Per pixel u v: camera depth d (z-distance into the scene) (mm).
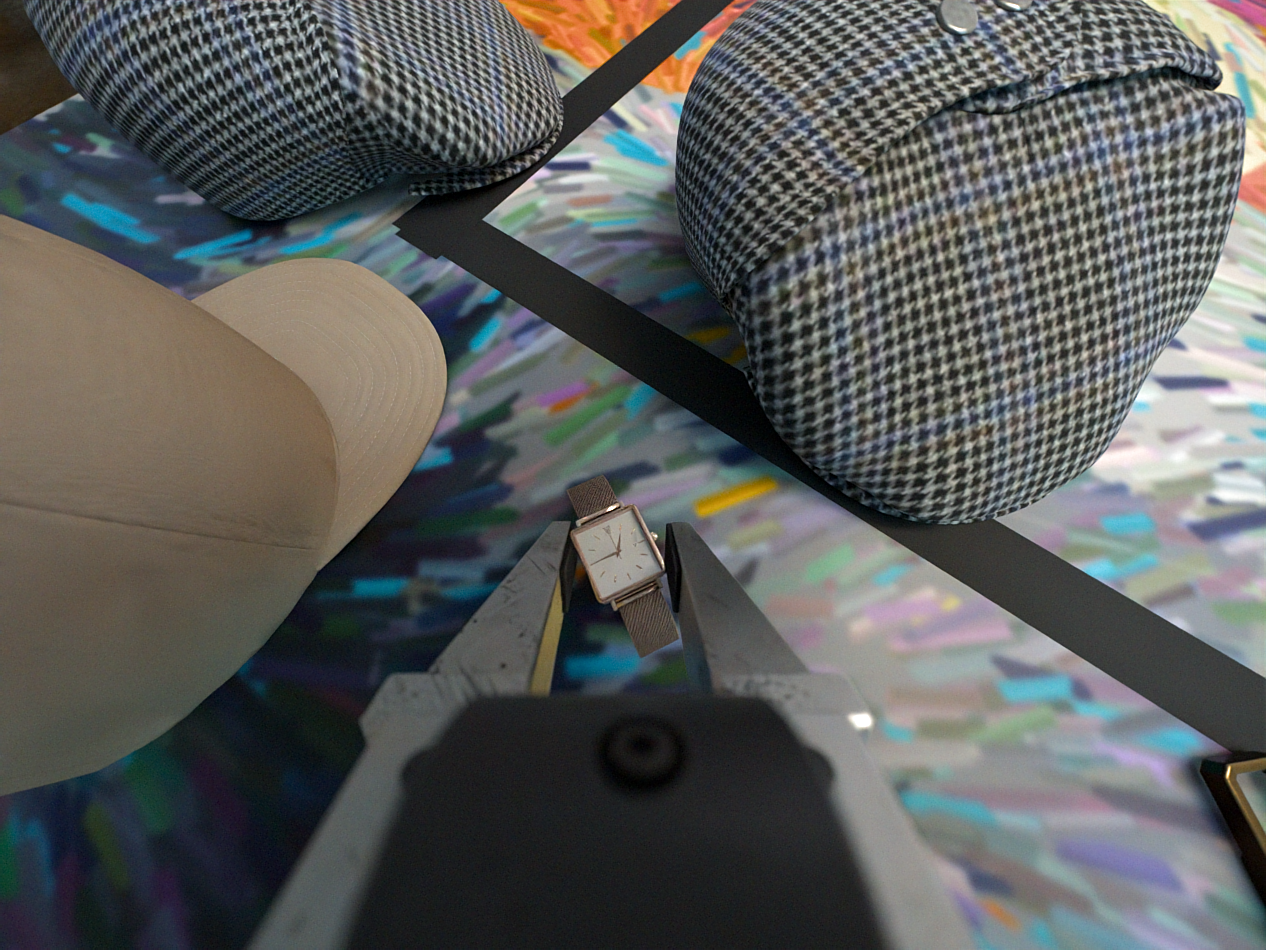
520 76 244
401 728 59
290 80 181
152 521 122
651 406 206
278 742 159
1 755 118
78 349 113
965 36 133
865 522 185
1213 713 157
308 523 171
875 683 163
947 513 168
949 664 165
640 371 213
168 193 265
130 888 144
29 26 929
